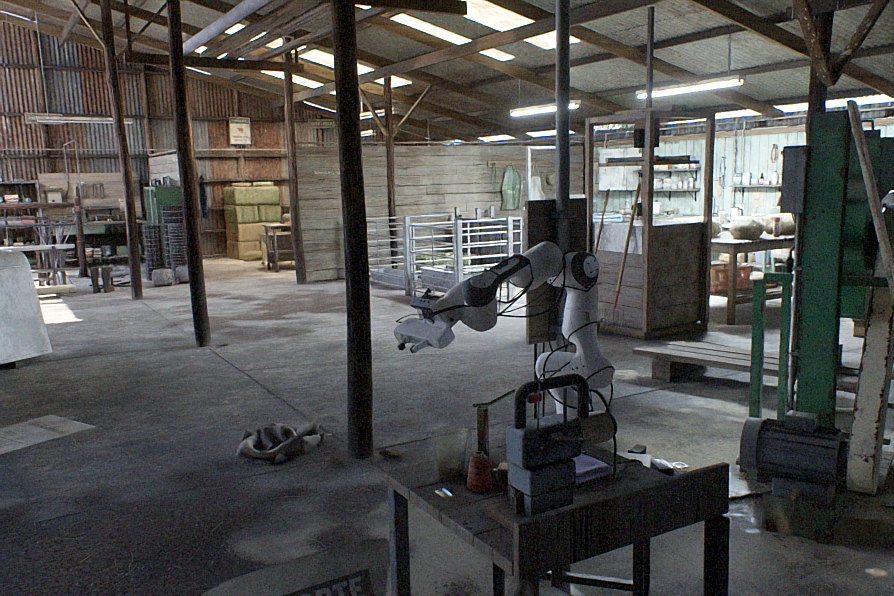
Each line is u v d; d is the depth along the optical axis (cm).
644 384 591.0
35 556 343.5
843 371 537.4
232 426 515.2
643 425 496.0
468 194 1331.0
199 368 678.0
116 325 894.8
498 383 603.7
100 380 646.1
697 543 338.7
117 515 382.5
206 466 444.4
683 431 483.0
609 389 579.7
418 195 1283.8
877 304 361.4
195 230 749.7
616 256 774.1
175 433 504.3
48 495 410.2
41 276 1195.1
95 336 833.3
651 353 610.2
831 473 342.9
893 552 328.7
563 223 271.9
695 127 1234.8
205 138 1644.5
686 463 430.5
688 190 1206.1
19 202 1465.6
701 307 783.0
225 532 360.2
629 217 1264.1
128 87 1559.7
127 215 1063.3
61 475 437.9
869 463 331.6
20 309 703.9
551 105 1118.2
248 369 669.6
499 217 1368.0
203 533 359.8
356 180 422.3
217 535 357.4
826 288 360.1
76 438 500.5
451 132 1710.5
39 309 720.1
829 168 352.5
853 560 322.5
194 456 461.1
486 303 226.8
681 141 1237.6
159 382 634.2
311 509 382.6
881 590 299.9
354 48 414.3
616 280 777.5
